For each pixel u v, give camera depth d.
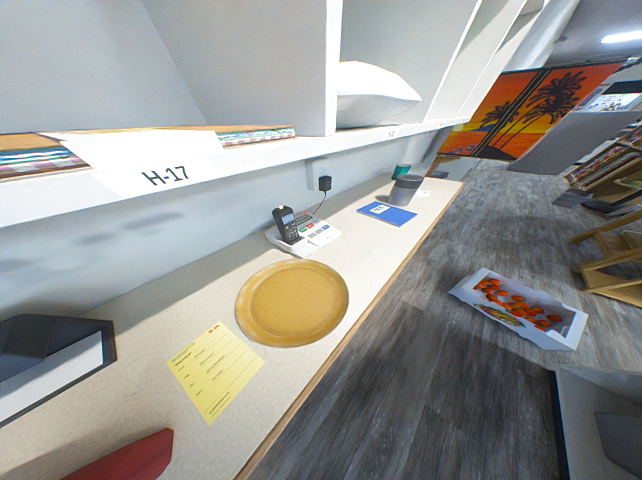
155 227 0.320
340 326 0.286
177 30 0.174
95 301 0.324
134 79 0.200
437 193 0.746
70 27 0.158
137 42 0.187
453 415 0.725
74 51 0.166
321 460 0.638
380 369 0.862
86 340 0.267
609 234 1.433
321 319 0.292
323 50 0.116
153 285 0.367
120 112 0.207
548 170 3.332
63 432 0.196
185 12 0.154
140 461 0.153
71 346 0.261
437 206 0.643
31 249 0.229
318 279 0.363
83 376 0.230
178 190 0.310
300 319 0.292
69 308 0.301
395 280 1.319
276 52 0.134
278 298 0.327
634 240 1.291
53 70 0.165
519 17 0.462
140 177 0.086
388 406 0.752
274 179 0.455
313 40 0.115
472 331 1.000
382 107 0.203
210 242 0.431
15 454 0.183
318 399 0.776
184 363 0.248
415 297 1.193
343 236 0.499
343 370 0.862
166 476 0.170
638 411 0.659
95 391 0.225
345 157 0.632
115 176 0.079
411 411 0.738
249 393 0.219
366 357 0.906
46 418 0.205
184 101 0.240
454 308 1.120
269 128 0.132
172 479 0.168
